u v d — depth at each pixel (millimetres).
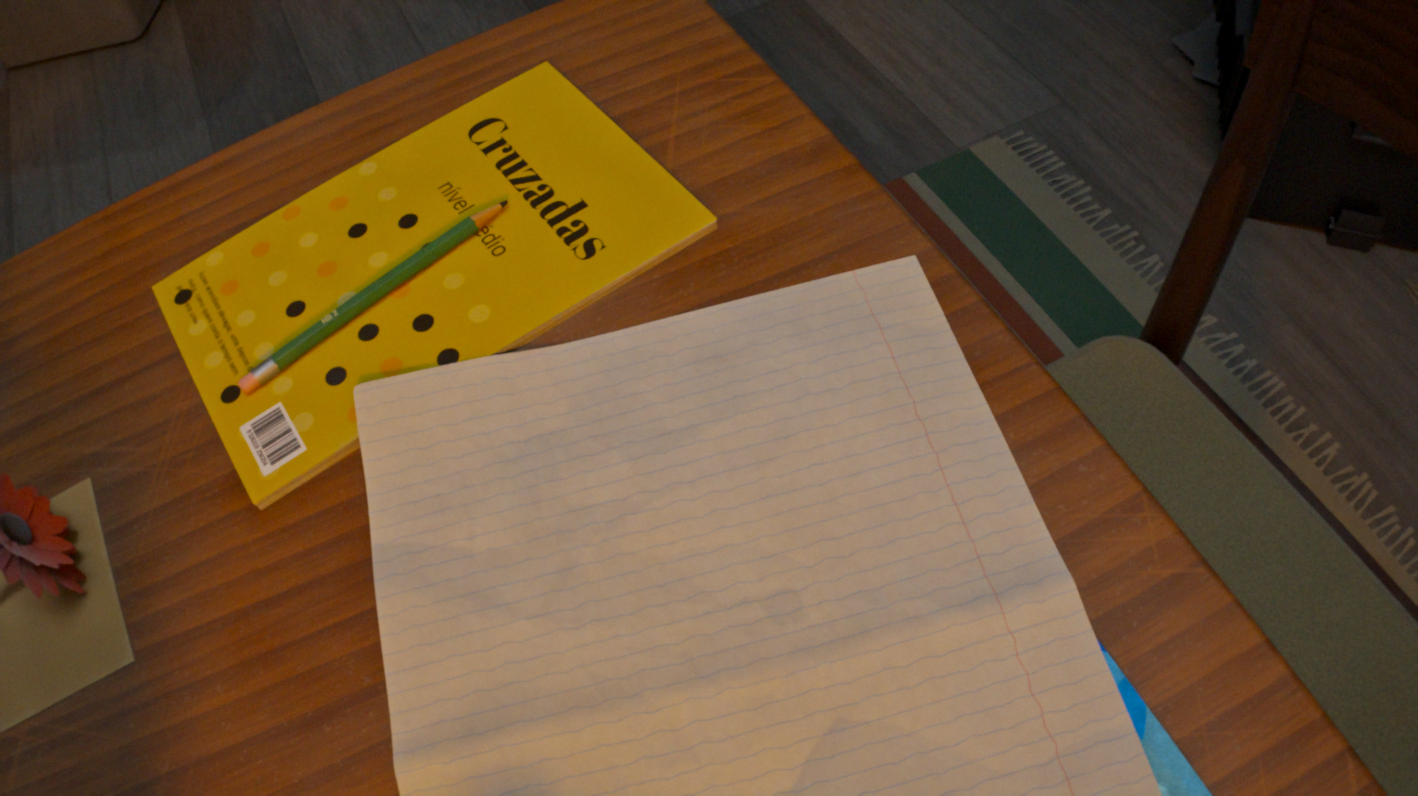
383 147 480
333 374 402
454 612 346
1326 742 293
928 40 1608
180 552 373
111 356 430
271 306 426
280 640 350
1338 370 1213
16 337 444
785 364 387
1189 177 1405
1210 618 320
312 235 445
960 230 1385
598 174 446
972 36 1605
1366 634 583
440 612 346
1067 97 1511
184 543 375
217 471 391
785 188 438
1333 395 1195
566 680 329
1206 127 1455
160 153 1672
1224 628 318
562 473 371
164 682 345
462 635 341
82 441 406
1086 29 1594
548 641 337
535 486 370
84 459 401
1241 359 1237
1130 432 678
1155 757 296
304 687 340
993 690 313
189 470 392
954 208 1407
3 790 326
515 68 501
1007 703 311
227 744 331
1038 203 1398
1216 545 628
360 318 416
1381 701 560
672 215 428
